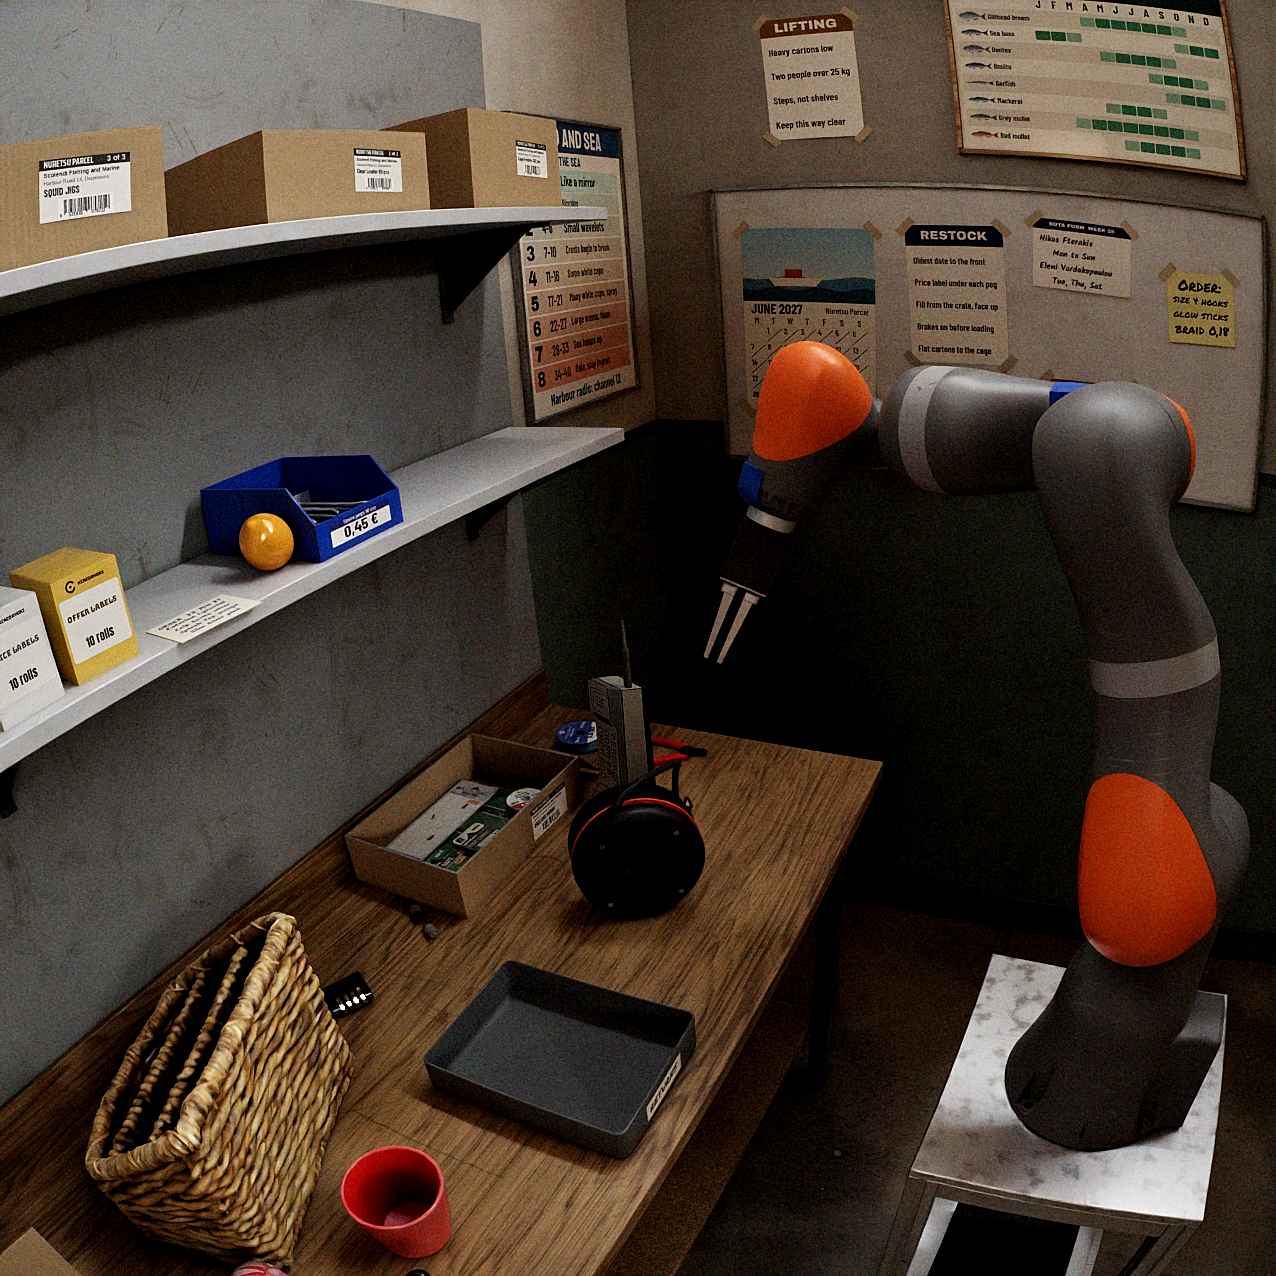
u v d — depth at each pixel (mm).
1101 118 1417
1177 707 723
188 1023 882
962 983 2130
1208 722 725
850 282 1819
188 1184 629
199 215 841
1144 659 730
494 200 1135
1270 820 1827
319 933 1240
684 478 2203
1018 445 829
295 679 1240
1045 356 1696
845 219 1762
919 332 1799
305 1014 885
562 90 1595
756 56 1679
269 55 952
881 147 1664
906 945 2289
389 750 1446
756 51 1673
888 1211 1541
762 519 1081
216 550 1042
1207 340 1511
